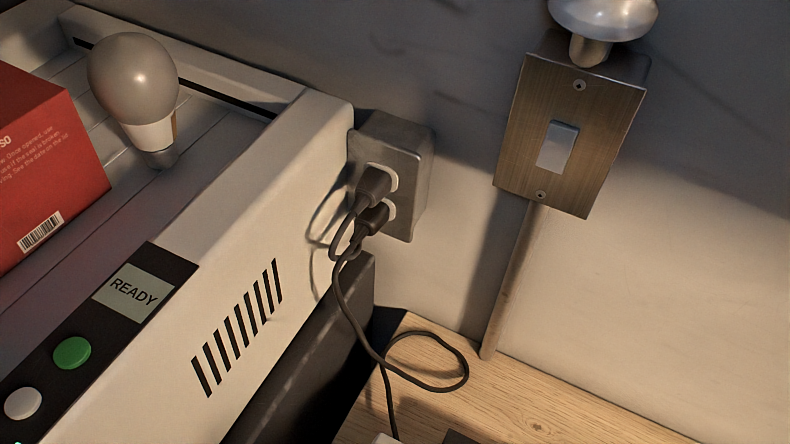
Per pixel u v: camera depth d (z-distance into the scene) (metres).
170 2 0.544
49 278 0.396
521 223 0.531
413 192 0.502
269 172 0.424
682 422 0.624
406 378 0.595
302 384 0.577
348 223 0.468
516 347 0.672
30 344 0.363
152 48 0.389
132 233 0.425
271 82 0.499
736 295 0.474
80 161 0.412
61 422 0.299
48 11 0.550
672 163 0.419
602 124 0.371
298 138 0.450
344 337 0.656
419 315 0.722
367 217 0.512
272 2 0.488
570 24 0.269
